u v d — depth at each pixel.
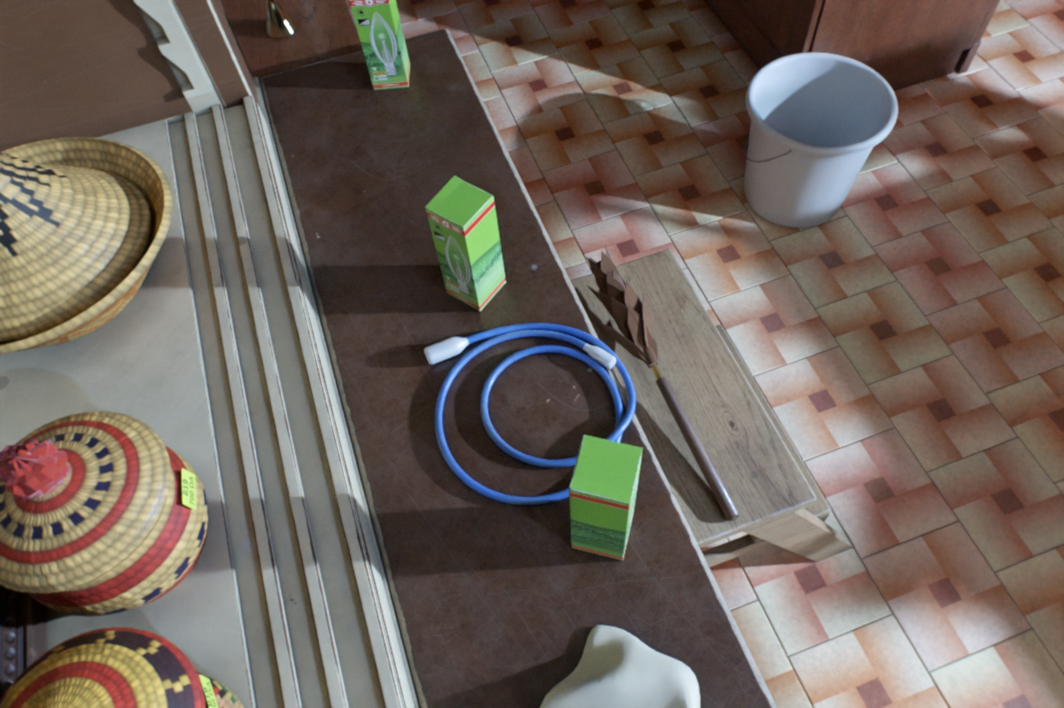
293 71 0.854
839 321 1.652
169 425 0.584
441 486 0.589
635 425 0.608
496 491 0.585
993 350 1.595
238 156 0.741
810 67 1.702
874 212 1.803
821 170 1.605
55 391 0.605
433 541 0.567
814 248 1.757
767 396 1.568
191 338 0.624
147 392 0.600
